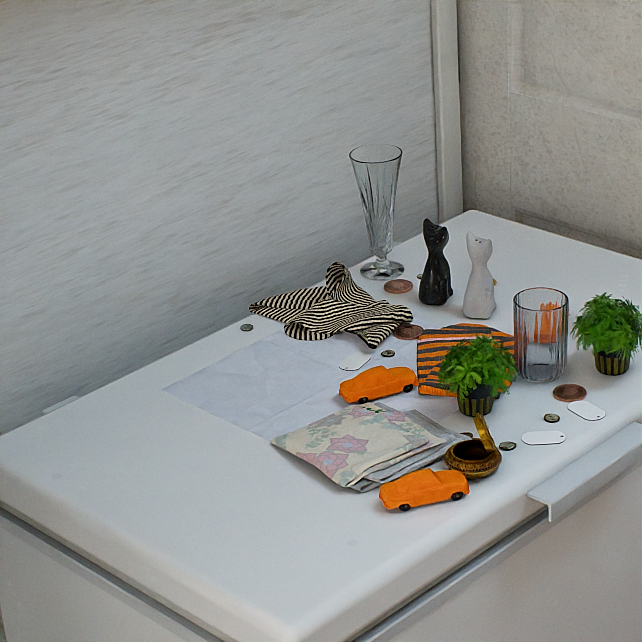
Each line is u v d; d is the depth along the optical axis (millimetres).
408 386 2001
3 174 2045
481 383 1909
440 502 1783
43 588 1939
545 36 2446
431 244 2180
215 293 2362
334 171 2468
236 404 2007
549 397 1971
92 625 1883
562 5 2401
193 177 2270
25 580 1966
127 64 2135
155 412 2004
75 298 2181
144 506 1816
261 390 2035
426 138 2597
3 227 2067
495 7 2495
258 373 2075
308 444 1882
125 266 2227
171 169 2238
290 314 2213
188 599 1705
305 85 2375
